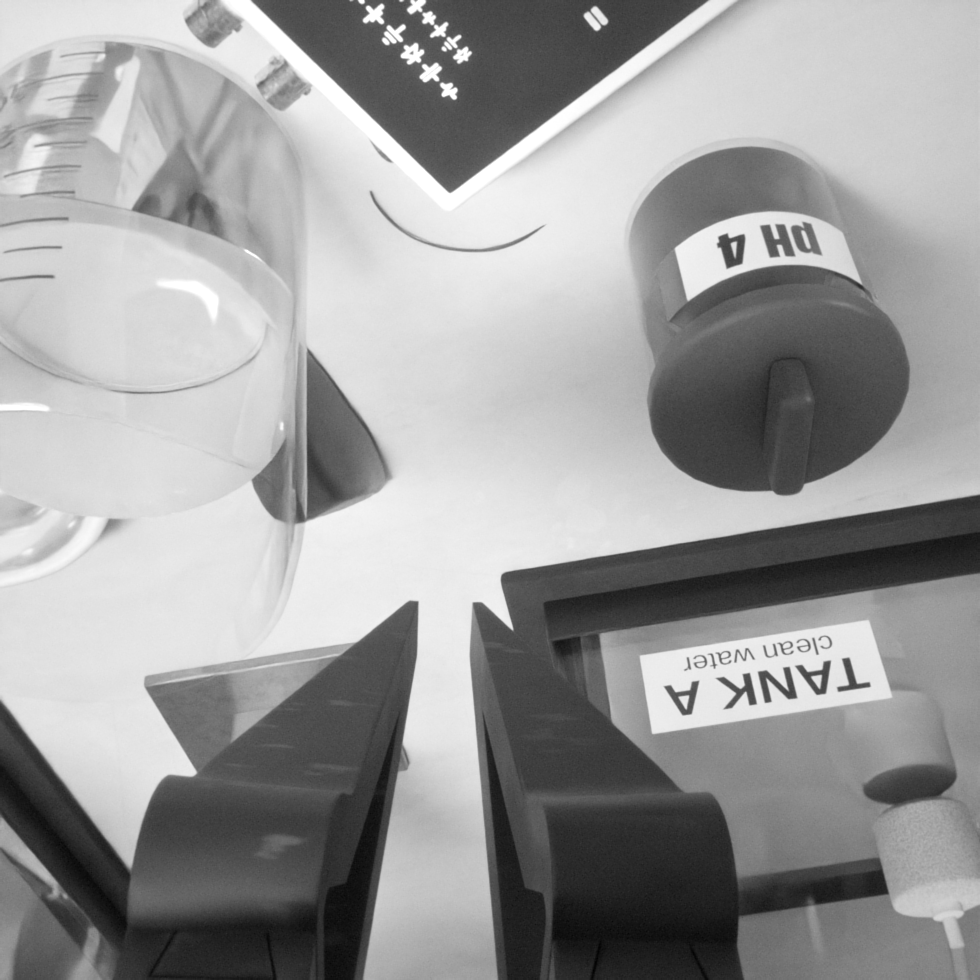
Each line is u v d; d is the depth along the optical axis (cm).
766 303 30.9
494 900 18.9
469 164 31.0
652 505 45.6
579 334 40.1
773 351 31.8
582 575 47.1
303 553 46.2
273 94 30.1
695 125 35.4
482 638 20.1
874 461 44.8
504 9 28.4
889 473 45.2
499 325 39.7
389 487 44.2
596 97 29.9
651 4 28.5
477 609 21.0
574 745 17.3
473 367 40.8
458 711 53.4
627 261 38.3
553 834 14.4
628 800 15.0
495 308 39.3
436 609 48.8
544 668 19.3
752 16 33.3
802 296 30.9
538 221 37.2
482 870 62.5
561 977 13.9
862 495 45.9
